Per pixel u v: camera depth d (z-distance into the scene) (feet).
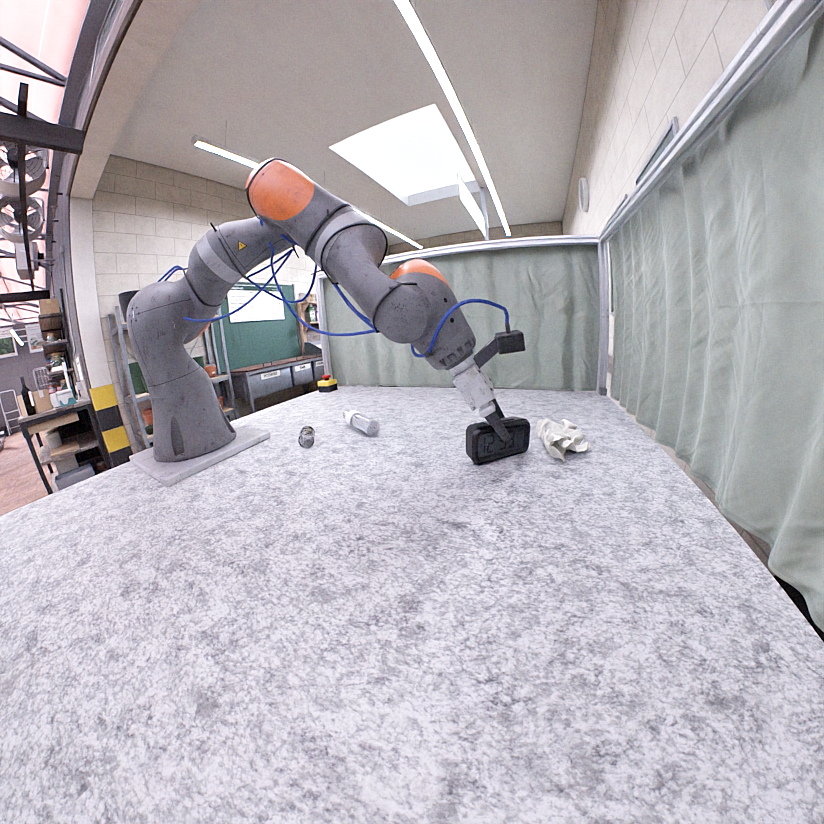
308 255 1.610
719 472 1.008
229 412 8.541
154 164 5.652
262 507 1.363
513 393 3.405
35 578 0.629
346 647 0.646
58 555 0.791
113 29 1.379
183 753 0.307
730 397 0.955
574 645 0.571
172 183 6.381
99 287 5.234
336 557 1.019
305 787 0.298
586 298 2.991
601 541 0.934
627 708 0.374
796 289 0.516
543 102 5.276
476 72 4.473
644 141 2.686
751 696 0.269
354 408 3.244
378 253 1.522
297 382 10.558
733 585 0.554
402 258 3.619
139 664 0.479
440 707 0.475
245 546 1.061
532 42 3.404
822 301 0.427
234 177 7.863
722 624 0.461
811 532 0.421
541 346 3.418
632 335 2.210
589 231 7.654
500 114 6.018
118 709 0.344
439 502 1.359
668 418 1.566
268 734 0.394
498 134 7.019
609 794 0.229
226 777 0.286
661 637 0.507
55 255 6.994
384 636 0.683
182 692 0.443
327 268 1.577
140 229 5.914
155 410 1.798
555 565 0.872
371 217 11.858
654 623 0.554
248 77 3.868
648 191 1.371
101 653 0.467
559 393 3.250
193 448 1.876
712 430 1.081
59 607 0.555
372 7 2.736
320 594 0.838
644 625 0.560
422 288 1.373
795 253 0.488
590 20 2.583
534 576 0.843
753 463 0.738
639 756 0.273
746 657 0.351
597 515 1.088
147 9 1.247
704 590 0.585
